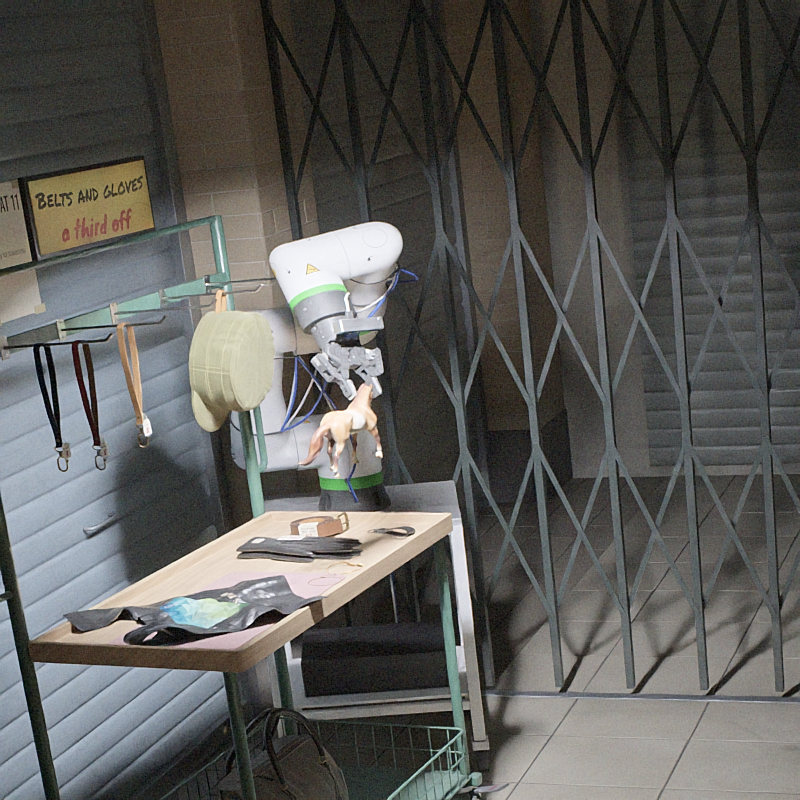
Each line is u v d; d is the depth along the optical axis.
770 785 4.201
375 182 5.839
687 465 4.552
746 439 6.875
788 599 5.473
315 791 3.752
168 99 4.486
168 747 4.556
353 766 4.193
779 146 6.475
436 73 6.367
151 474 4.475
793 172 6.488
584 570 5.976
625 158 6.690
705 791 4.207
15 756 3.924
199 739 4.700
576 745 4.552
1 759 3.863
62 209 3.369
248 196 4.510
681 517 6.469
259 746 4.769
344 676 4.458
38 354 3.185
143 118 4.419
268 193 4.555
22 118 3.928
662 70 4.245
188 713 4.657
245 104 4.431
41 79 3.995
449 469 6.516
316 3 5.398
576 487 7.035
